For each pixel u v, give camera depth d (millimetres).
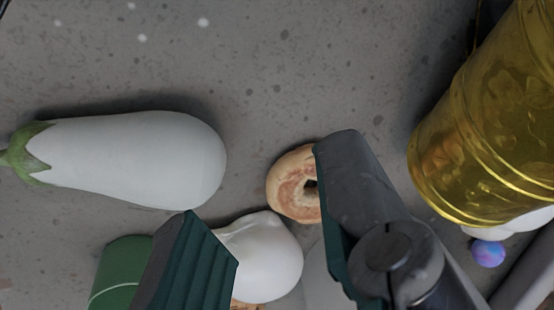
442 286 67
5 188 385
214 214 446
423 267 65
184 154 311
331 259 78
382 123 410
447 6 349
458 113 300
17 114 345
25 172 320
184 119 326
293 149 412
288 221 470
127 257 417
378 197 88
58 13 304
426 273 64
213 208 441
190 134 317
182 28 325
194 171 315
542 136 245
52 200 402
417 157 367
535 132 247
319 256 480
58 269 458
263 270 403
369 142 422
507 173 283
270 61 353
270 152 409
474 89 283
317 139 409
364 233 79
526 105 243
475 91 281
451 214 362
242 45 340
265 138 398
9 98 336
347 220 83
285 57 353
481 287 617
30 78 329
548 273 504
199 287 114
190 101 363
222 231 434
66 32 313
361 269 71
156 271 109
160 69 341
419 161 366
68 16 306
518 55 240
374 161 107
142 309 100
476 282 607
